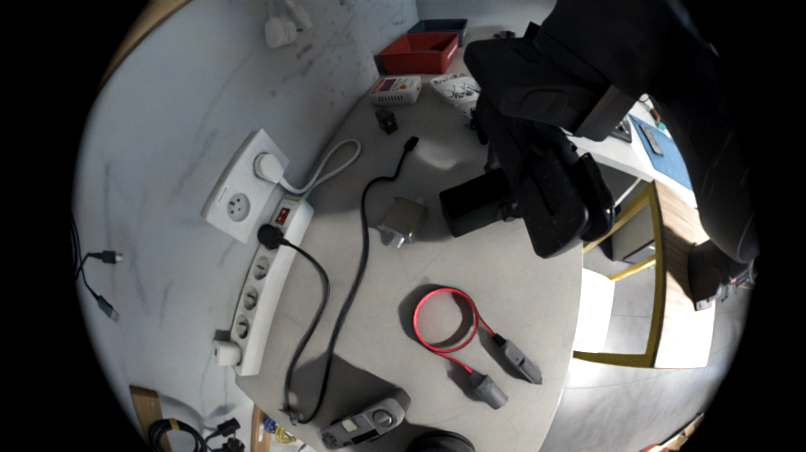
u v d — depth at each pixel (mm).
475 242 282
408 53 445
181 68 93
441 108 420
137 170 81
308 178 392
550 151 140
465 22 567
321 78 352
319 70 337
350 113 471
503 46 97
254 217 257
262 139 240
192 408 112
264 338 255
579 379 734
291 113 314
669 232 247
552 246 153
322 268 283
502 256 267
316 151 408
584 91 78
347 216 334
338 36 341
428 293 250
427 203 320
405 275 278
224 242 238
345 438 138
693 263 176
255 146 232
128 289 68
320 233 329
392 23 513
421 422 188
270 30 159
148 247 109
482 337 227
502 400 169
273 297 276
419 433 181
